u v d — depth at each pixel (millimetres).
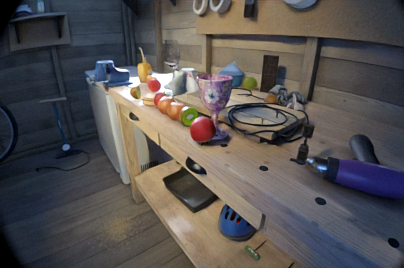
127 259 1102
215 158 437
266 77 943
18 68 1752
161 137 794
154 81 874
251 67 1122
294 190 347
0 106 1403
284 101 774
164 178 1308
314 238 284
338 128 599
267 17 890
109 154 1876
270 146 489
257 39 1042
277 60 887
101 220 1344
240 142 505
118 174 1666
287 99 805
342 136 548
